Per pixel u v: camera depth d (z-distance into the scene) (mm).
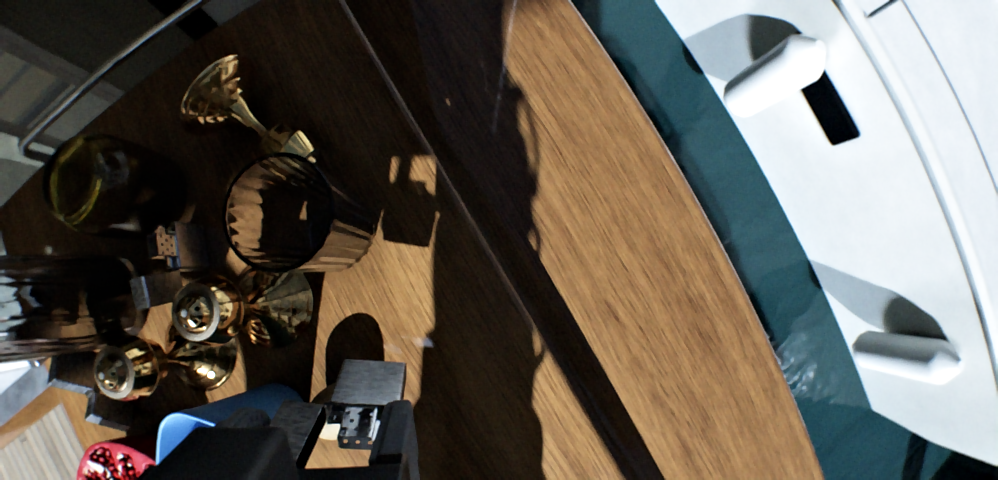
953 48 1192
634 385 348
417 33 355
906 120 1158
